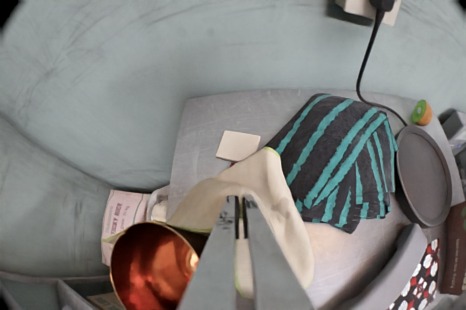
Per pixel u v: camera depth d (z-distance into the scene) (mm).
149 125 373
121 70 217
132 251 105
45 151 434
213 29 179
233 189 106
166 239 141
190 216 137
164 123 371
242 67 242
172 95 292
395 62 175
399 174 161
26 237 246
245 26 176
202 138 252
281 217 173
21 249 192
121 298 72
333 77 244
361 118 166
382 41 151
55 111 256
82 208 657
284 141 197
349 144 155
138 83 252
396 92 238
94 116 312
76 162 568
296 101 259
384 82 225
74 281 424
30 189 329
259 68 243
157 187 895
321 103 187
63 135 360
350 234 167
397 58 166
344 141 158
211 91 290
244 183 200
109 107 295
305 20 158
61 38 110
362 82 240
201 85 275
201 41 195
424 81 180
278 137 206
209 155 239
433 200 135
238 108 267
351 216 151
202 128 260
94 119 323
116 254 89
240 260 120
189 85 273
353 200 152
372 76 221
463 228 72
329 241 169
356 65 210
